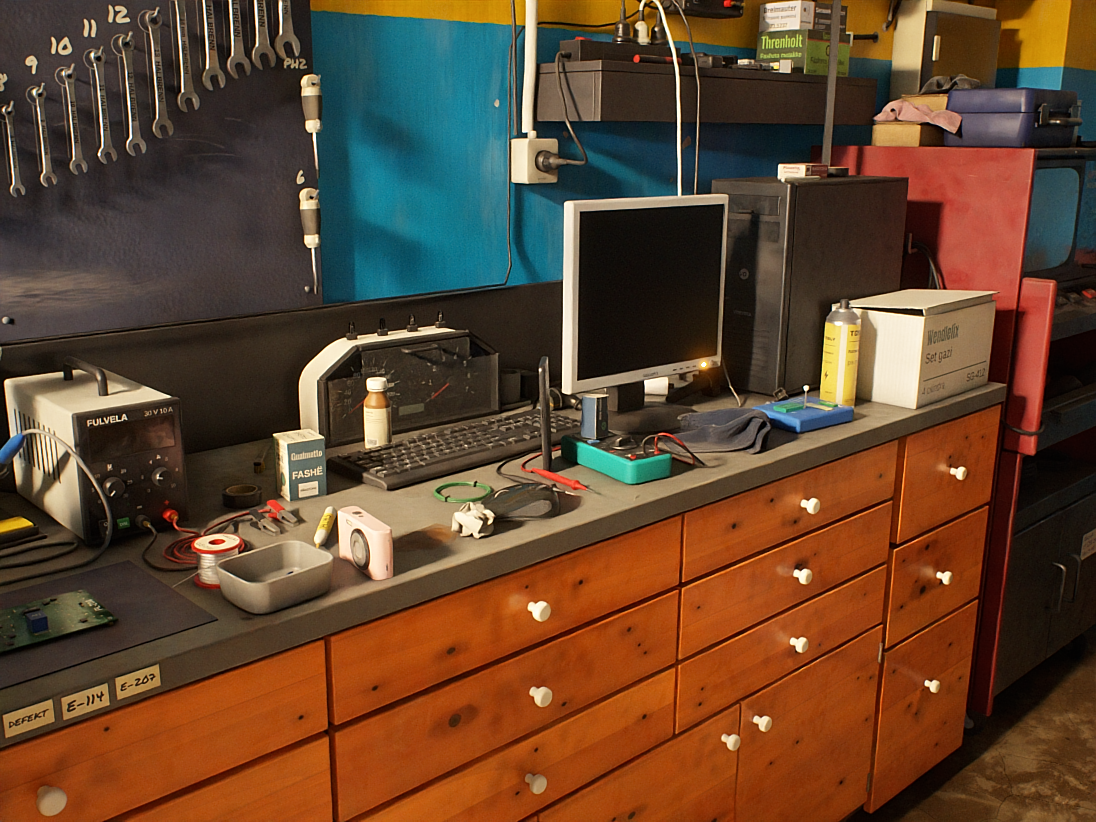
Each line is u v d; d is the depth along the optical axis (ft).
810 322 6.935
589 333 5.910
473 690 4.477
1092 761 8.347
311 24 5.738
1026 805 7.794
